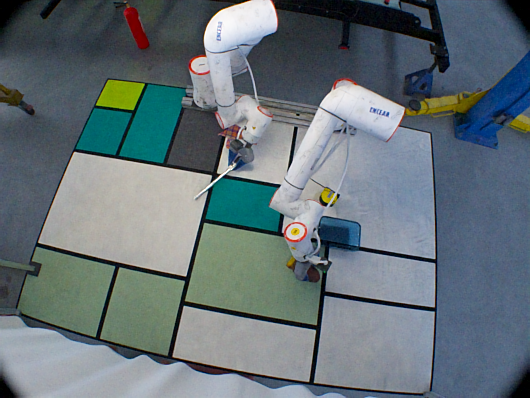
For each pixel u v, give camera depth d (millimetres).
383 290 1147
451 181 2314
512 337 1890
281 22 2856
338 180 1305
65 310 1061
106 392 635
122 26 2770
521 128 2501
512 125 2574
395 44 2837
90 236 1168
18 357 663
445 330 1907
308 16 2911
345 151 1358
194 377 937
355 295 1136
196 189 1260
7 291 1852
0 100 2129
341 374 1033
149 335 1051
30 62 2588
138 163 1291
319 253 1188
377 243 1213
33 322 1797
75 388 594
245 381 977
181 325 1070
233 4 2930
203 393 809
